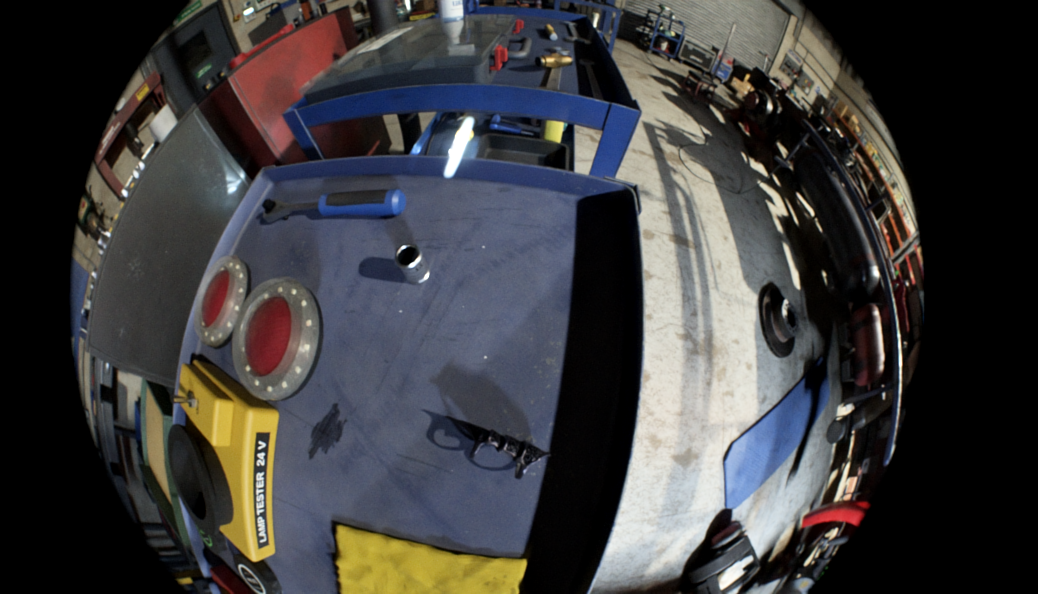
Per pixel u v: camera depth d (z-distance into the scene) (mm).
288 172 249
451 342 190
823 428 670
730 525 569
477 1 455
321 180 259
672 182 1356
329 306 201
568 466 156
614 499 126
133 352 156
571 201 236
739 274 1120
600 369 181
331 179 258
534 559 128
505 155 711
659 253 1159
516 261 213
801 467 618
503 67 307
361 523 136
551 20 513
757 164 1597
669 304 1062
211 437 97
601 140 253
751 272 1126
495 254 215
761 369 915
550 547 132
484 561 126
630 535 698
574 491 149
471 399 175
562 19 530
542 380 179
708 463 782
